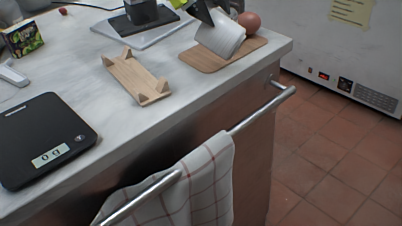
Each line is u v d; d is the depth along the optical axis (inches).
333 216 57.44
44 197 22.01
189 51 33.78
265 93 36.96
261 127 39.79
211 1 105.51
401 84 66.69
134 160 27.44
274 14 81.79
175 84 29.81
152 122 26.16
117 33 37.26
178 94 28.67
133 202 25.34
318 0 71.22
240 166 40.51
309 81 86.94
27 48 35.72
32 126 25.70
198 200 30.49
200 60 32.35
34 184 22.28
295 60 83.93
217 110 32.24
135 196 25.75
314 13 73.46
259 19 34.22
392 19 61.95
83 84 30.83
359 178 63.00
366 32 66.83
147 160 28.53
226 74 30.44
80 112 27.74
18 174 22.09
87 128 25.08
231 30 27.41
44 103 27.83
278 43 33.97
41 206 22.16
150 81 29.83
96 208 26.89
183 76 30.68
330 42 74.01
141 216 28.61
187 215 30.69
